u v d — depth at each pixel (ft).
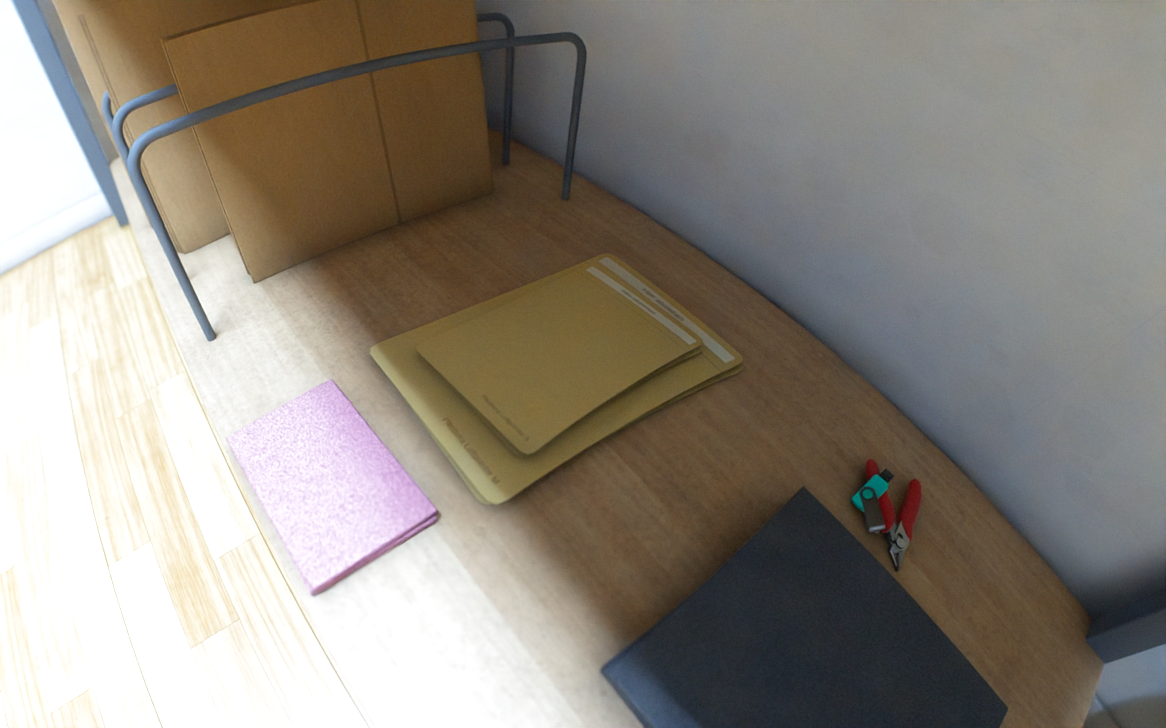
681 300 1.951
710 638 1.190
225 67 1.375
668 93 1.841
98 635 1.714
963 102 1.010
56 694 1.593
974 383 1.448
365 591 1.347
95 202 3.124
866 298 1.668
